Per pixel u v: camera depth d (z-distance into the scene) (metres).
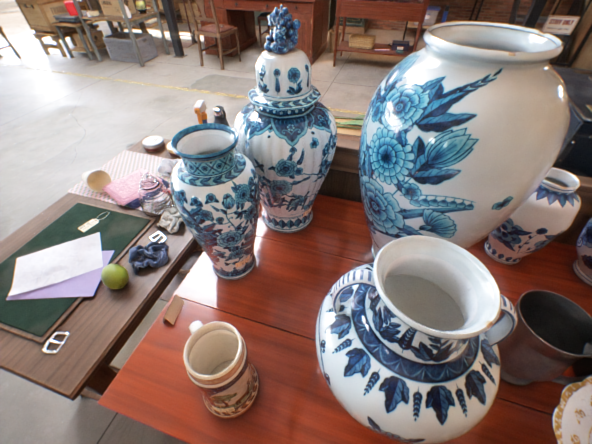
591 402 0.444
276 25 0.569
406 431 0.365
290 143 0.633
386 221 0.594
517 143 0.412
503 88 0.405
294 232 0.887
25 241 0.889
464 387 0.367
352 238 0.870
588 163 0.751
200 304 0.718
